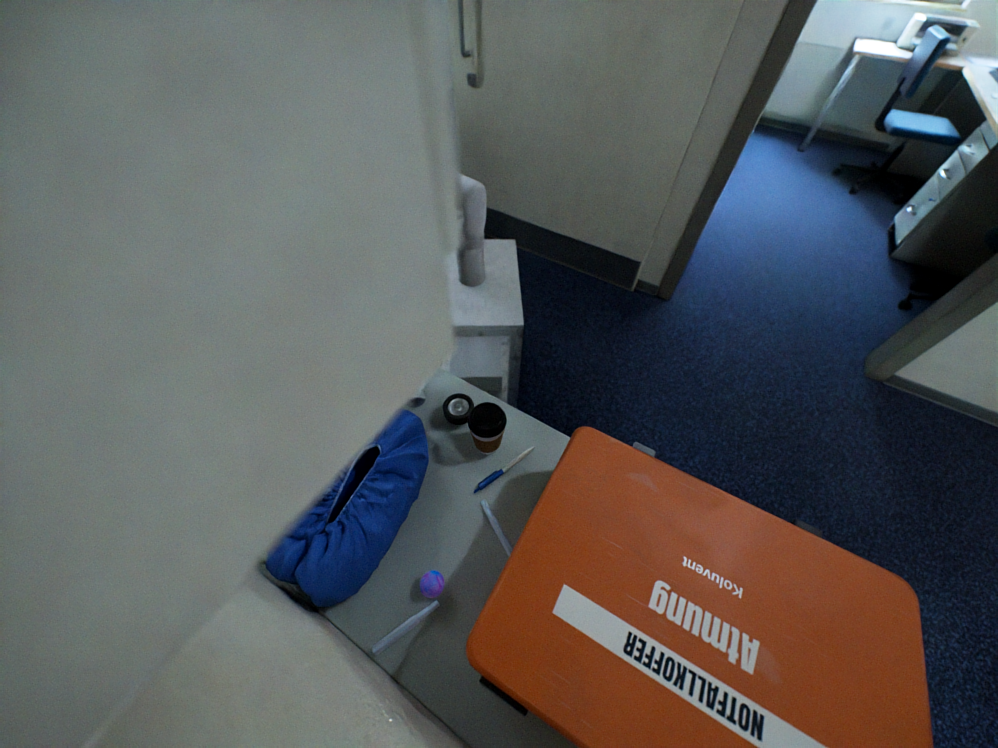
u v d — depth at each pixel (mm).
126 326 66
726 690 374
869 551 1359
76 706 90
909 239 2379
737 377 1832
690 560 445
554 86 1672
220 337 81
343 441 136
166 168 61
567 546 451
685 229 1851
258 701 227
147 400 74
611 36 1448
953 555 1358
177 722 167
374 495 559
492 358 1538
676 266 1994
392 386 148
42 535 68
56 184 52
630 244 1994
